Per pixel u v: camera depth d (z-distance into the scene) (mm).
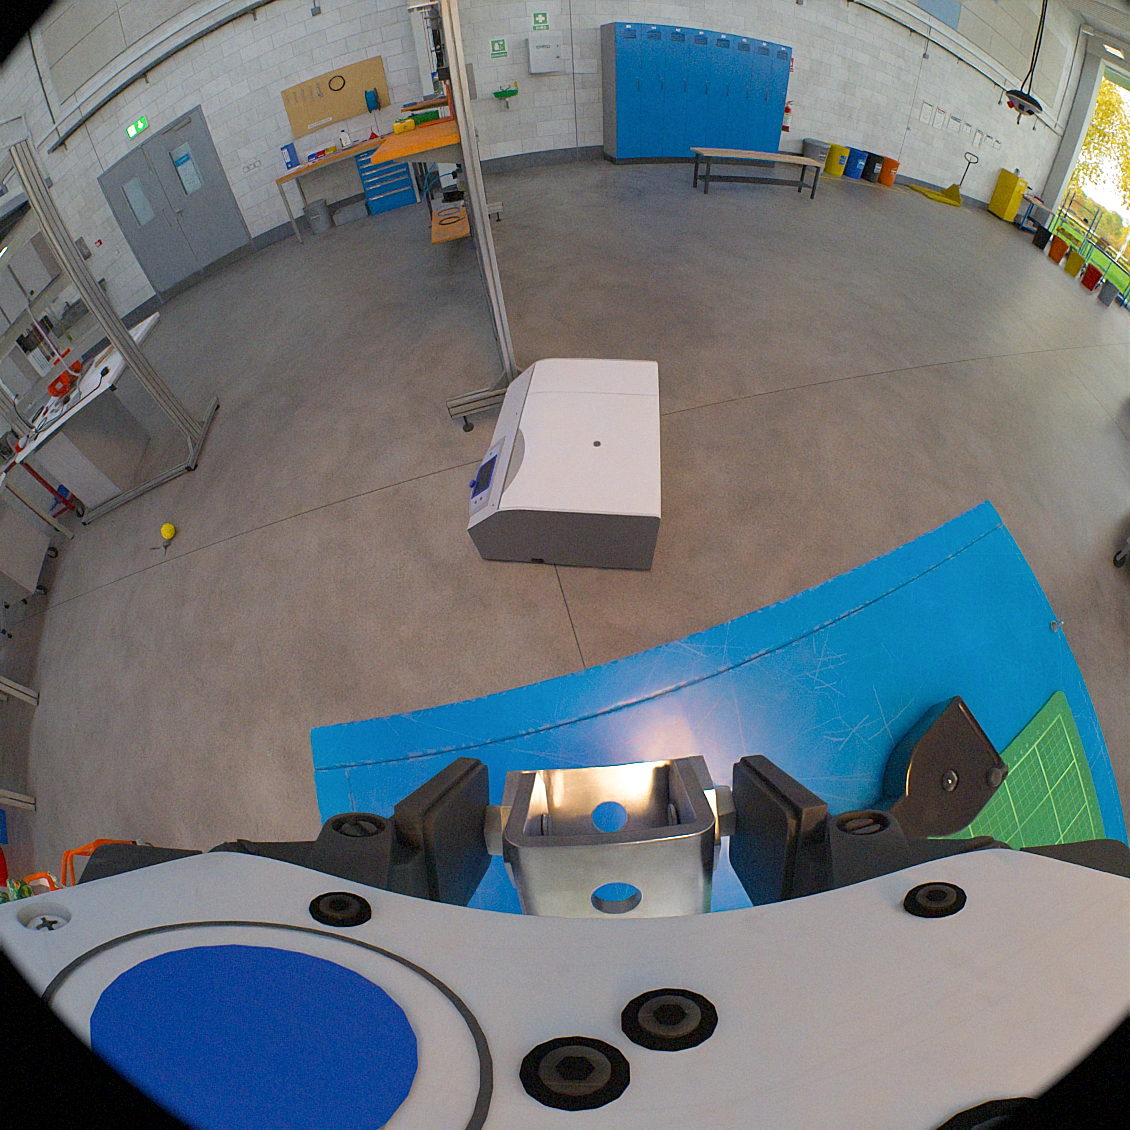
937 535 308
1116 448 1678
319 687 1174
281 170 3195
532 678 1208
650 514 1101
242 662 1201
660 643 1256
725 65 3204
